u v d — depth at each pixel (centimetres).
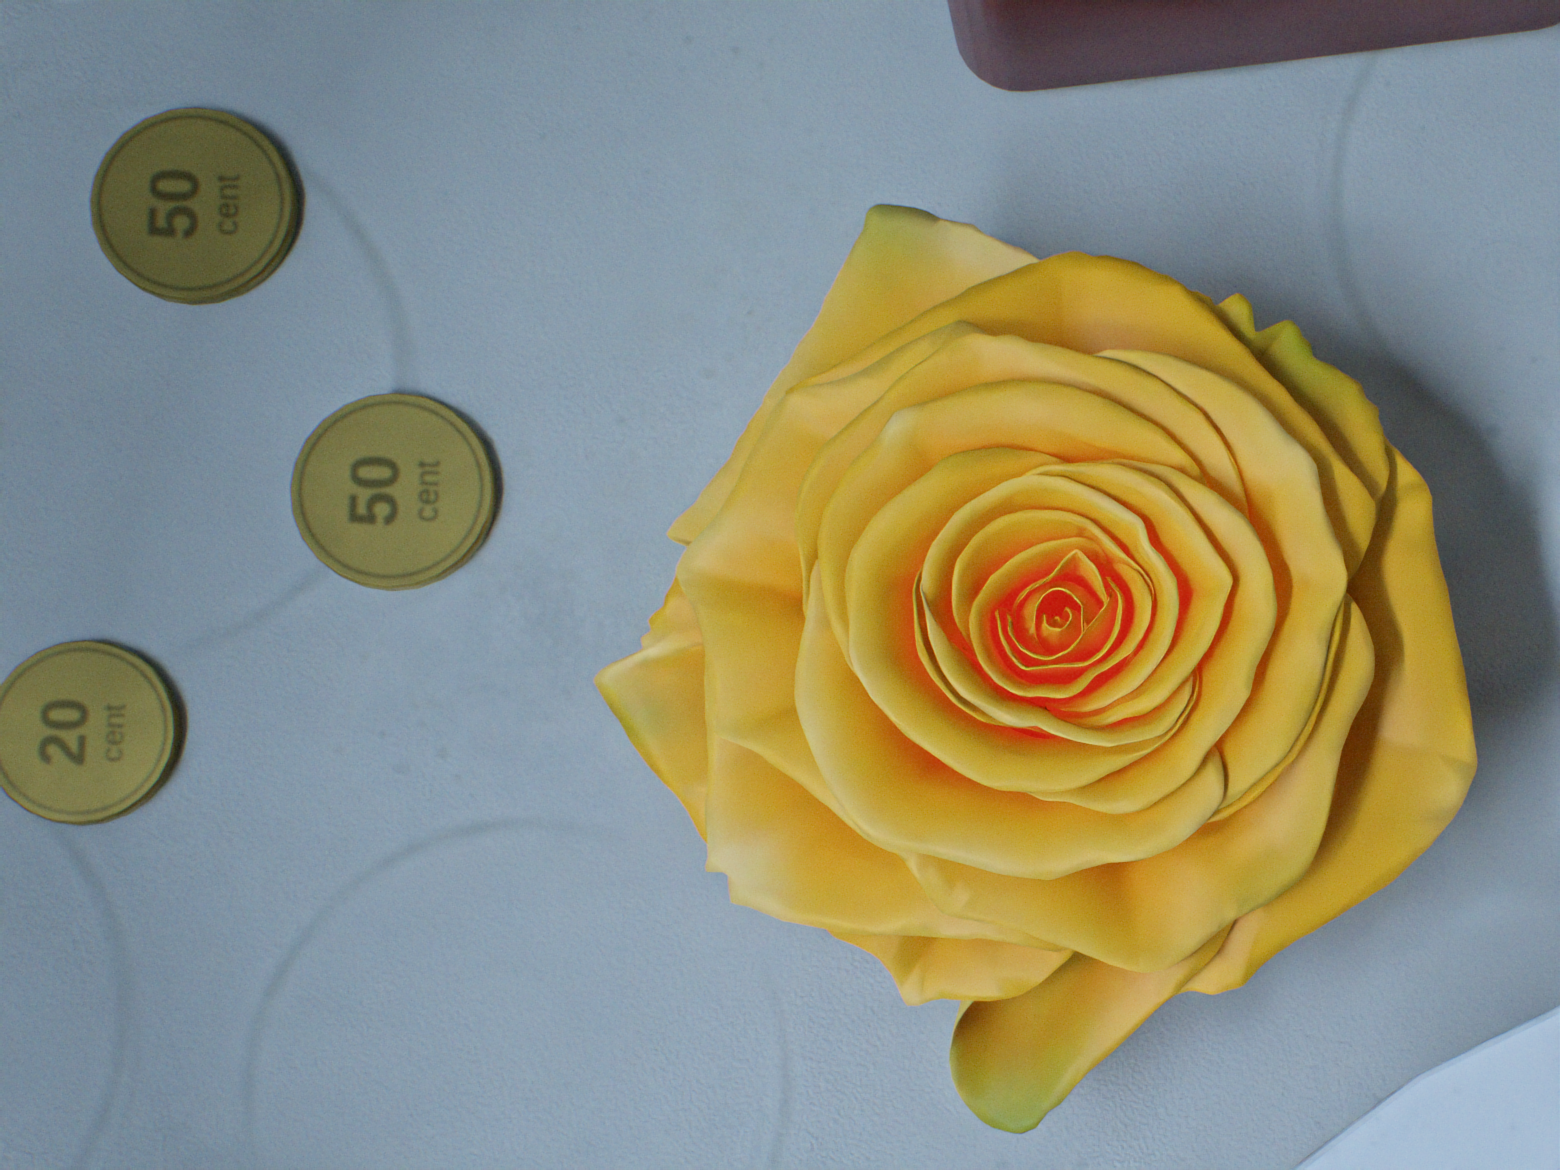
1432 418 40.4
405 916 39.3
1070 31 38.6
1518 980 39.5
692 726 36.5
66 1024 39.0
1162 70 40.3
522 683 39.7
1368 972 39.4
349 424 39.8
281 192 40.2
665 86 40.7
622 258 40.4
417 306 40.3
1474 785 39.8
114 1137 38.9
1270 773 35.0
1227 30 39.2
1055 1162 39.1
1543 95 41.0
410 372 40.2
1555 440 40.4
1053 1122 39.1
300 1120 38.9
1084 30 38.6
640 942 39.3
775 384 36.6
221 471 39.9
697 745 36.4
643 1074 39.1
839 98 40.7
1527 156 40.8
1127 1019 36.0
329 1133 38.9
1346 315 40.5
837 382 36.0
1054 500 35.2
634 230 40.5
